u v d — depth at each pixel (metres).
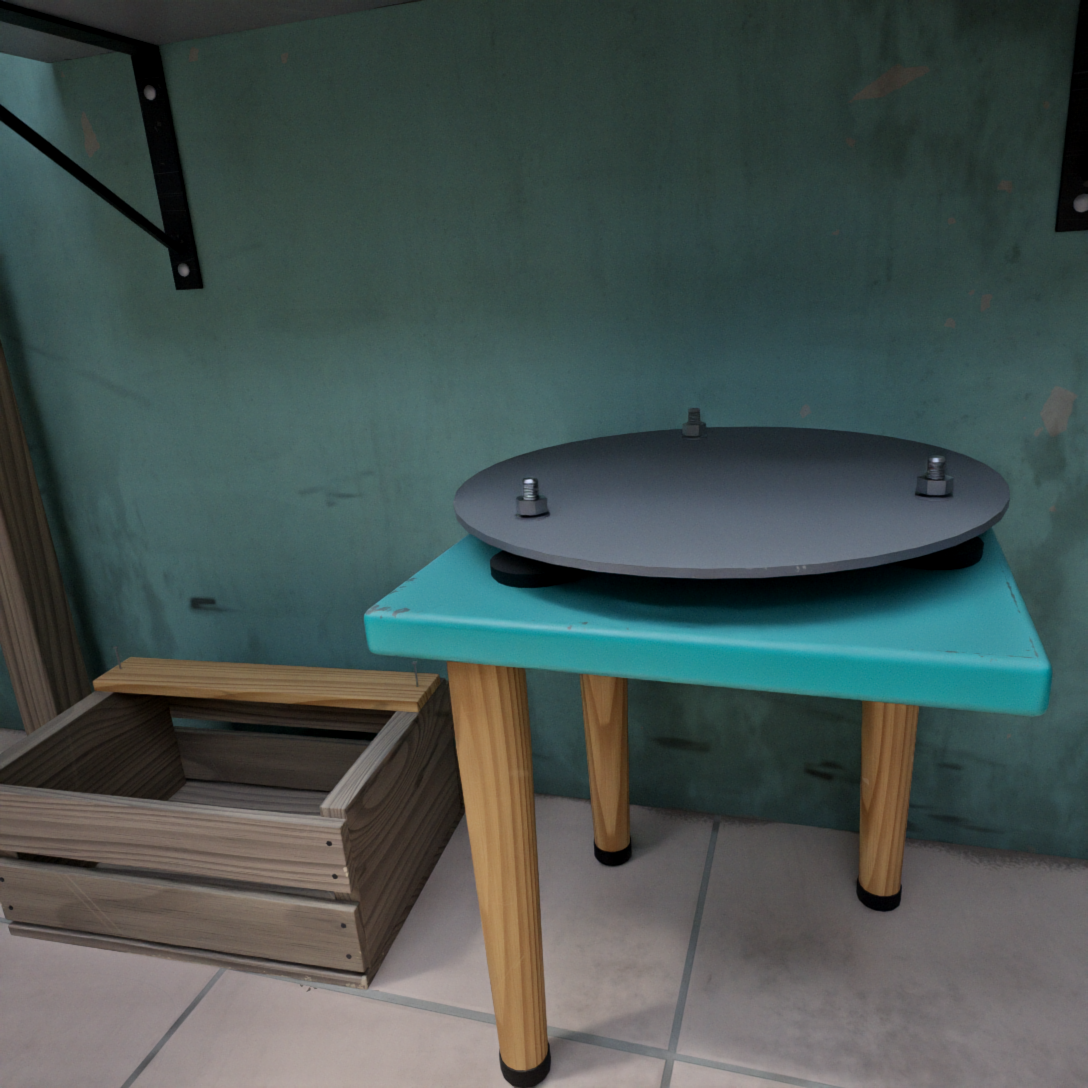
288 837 0.530
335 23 0.593
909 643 0.316
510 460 0.519
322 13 0.582
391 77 0.593
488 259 0.614
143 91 0.644
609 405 0.622
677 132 0.553
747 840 0.671
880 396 0.568
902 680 0.311
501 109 0.579
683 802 0.710
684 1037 0.508
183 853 0.556
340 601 0.745
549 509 0.413
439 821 0.673
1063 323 0.525
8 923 0.637
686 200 0.564
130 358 0.728
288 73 0.613
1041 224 0.512
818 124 0.529
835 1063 0.485
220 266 0.677
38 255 0.722
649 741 0.701
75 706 0.676
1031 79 0.491
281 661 0.785
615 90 0.555
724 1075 0.483
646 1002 0.533
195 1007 0.552
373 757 0.577
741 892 0.618
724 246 0.566
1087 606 0.572
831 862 0.641
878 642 0.318
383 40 0.587
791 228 0.551
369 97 0.602
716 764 0.690
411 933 0.601
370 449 0.690
